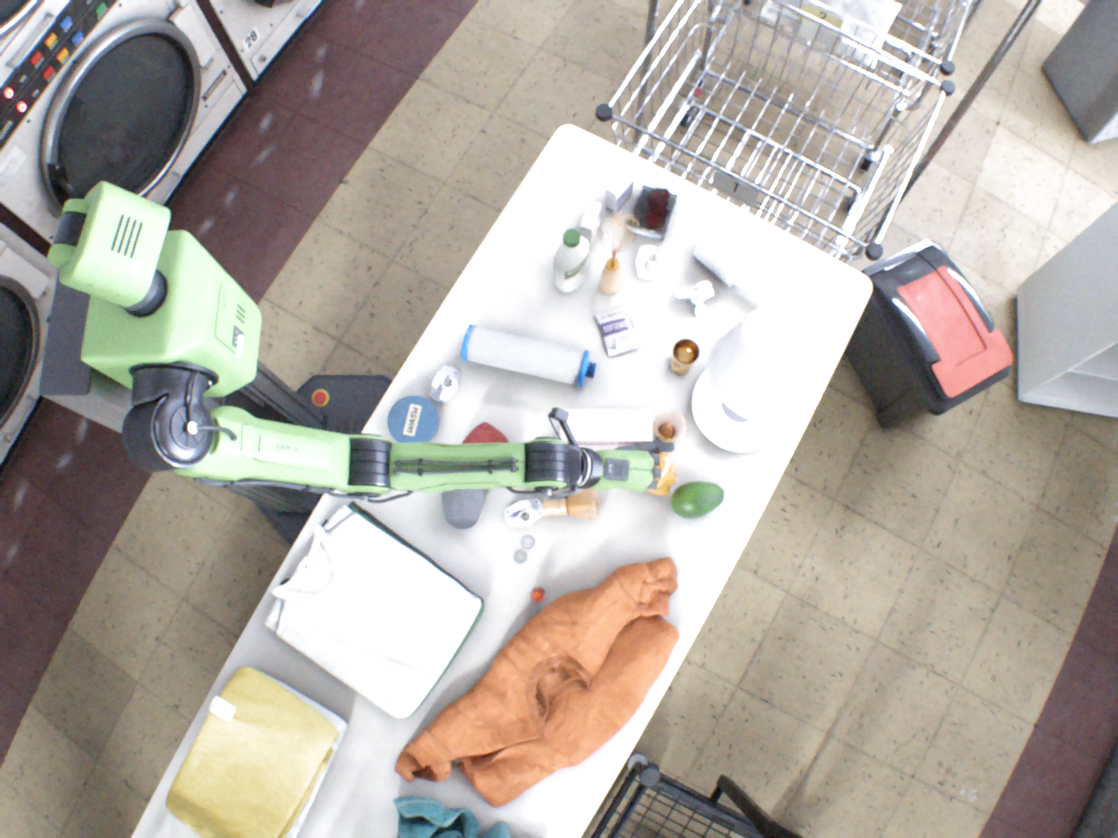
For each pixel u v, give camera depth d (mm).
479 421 1707
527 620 1620
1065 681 2382
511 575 1640
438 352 1739
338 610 1582
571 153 1837
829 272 1770
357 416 2339
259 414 1826
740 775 2350
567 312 1755
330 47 2903
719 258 1724
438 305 2674
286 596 1589
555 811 1539
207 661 2435
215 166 2802
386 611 1582
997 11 2936
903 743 2358
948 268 2163
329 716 1546
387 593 1589
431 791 1549
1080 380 2537
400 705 1533
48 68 1905
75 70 1973
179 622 2461
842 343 1735
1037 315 2447
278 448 1206
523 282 1771
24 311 2259
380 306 2676
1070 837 2258
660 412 1707
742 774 2351
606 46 2884
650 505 1666
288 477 1236
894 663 2413
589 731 1532
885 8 2401
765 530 2508
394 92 2852
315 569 1601
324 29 2923
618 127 2808
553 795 1546
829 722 2379
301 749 1451
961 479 2532
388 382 2360
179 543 2515
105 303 1071
